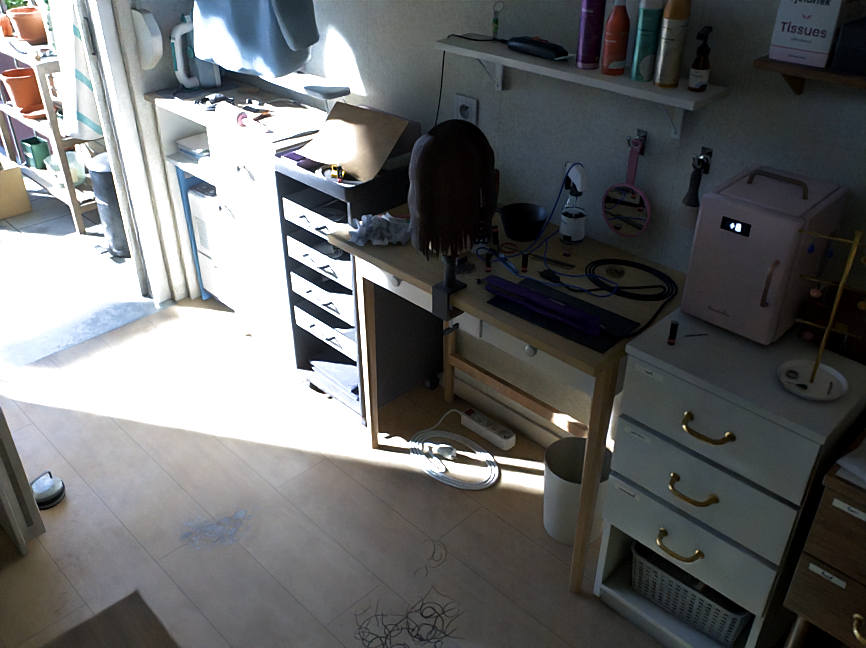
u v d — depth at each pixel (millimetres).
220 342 3005
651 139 1823
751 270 1482
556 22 1887
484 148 1616
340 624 1951
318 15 2504
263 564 2109
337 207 2459
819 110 1537
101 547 2159
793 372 1462
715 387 1445
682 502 1615
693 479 1571
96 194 3455
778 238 1421
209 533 2201
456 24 2111
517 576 2074
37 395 2730
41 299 3278
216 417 2628
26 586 2049
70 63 3030
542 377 2396
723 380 1455
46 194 4197
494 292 1779
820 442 1334
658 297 1779
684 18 1558
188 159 2912
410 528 2215
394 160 2256
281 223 2408
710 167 1745
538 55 1835
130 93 2825
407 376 2584
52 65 3415
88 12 2709
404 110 2385
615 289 1793
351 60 2472
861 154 1513
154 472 2407
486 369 2574
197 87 2840
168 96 2775
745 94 1628
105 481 2374
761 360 1508
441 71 2215
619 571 1962
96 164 3388
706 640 1797
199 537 2188
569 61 1818
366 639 1915
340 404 2686
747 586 1576
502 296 1767
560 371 1741
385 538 2185
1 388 2764
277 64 2229
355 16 2383
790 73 1405
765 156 1647
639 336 1579
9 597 2020
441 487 2351
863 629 1371
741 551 1553
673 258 1903
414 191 1639
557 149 2028
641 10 1611
